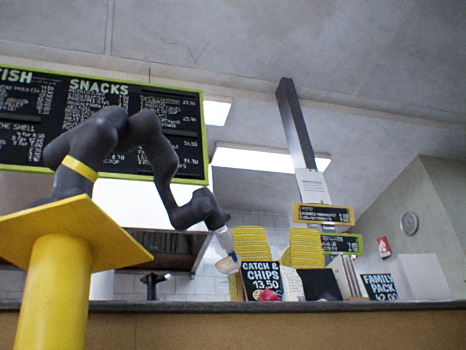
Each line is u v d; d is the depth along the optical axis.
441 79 3.787
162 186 1.653
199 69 3.430
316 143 4.141
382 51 3.458
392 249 4.726
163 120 2.995
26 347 0.829
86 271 0.984
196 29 3.127
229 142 3.986
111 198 3.517
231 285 2.052
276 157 4.128
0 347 1.202
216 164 4.119
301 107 3.711
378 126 4.030
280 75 3.568
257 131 3.913
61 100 2.838
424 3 3.133
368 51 3.452
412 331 1.625
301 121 3.281
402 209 4.624
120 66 3.308
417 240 4.349
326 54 3.436
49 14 2.899
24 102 2.742
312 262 2.174
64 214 0.926
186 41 3.202
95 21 2.983
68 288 0.920
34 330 0.848
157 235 4.173
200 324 1.414
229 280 2.092
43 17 2.912
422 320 1.669
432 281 1.861
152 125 1.489
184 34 3.151
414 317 1.668
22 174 3.417
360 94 3.841
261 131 3.919
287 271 1.736
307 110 3.757
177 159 1.628
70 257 0.964
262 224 4.936
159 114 3.015
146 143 1.569
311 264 2.158
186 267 4.305
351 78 3.674
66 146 1.201
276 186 4.668
